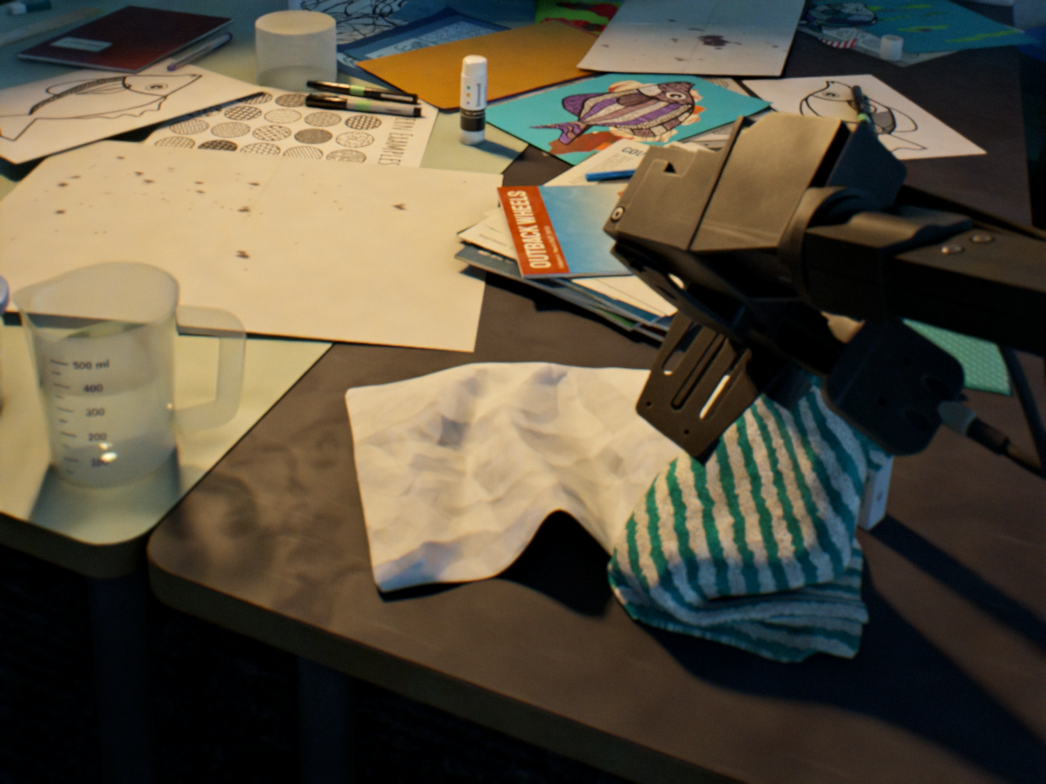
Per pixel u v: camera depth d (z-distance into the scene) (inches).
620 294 37.62
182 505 28.58
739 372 22.26
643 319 36.34
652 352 35.89
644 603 25.96
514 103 54.98
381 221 42.96
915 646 25.48
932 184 48.75
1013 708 24.06
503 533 27.62
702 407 21.64
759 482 26.42
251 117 51.73
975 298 13.44
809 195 16.28
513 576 26.87
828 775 22.40
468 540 27.83
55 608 56.45
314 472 29.95
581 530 28.40
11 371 33.44
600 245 40.35
